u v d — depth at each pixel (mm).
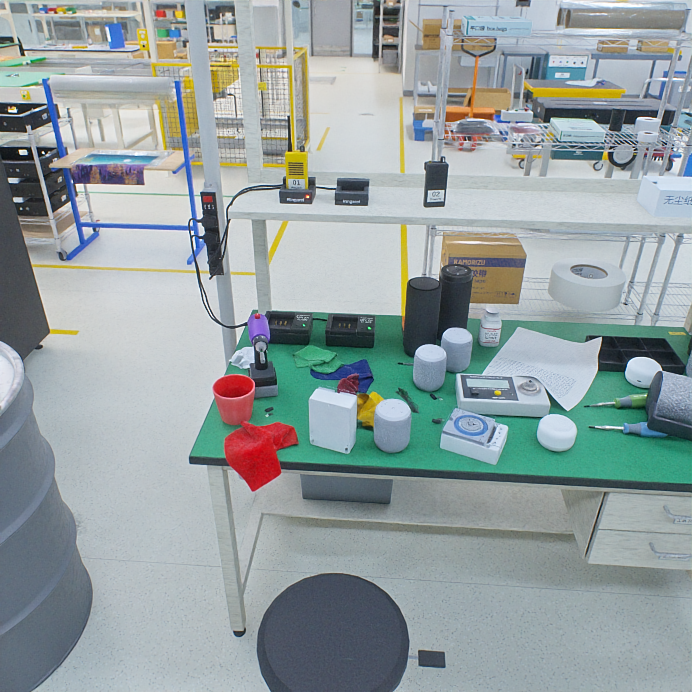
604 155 6201
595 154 4452
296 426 1548
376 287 3942
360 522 2253
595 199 1701
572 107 4381
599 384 1716
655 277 4102
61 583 1740
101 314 3606
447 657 1810
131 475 2455
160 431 2691
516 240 3448
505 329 1979
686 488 1387
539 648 1836
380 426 1421
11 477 1484
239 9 1580
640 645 1847
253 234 1899
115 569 2068
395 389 1689
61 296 3802
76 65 7737
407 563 2098
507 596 1989
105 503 2325
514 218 1563
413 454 1461
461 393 1589
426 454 1461
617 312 3672
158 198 5461
